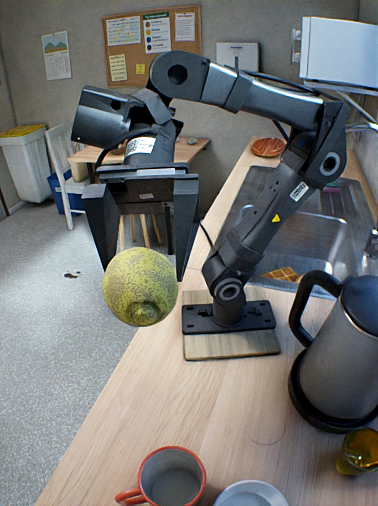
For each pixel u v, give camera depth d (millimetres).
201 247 847
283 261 1054
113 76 2248
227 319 577
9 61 2443
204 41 1902
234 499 340
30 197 2918
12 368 1513
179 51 307
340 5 1470
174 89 331
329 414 408
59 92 2492
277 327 606
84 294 2014
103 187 316
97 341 1689
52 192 2823
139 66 2142
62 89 2466
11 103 2716
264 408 464
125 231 2650
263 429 433
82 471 380
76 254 2396
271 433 426
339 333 365
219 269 524
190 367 540
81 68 2297
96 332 1744
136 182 319
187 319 611
